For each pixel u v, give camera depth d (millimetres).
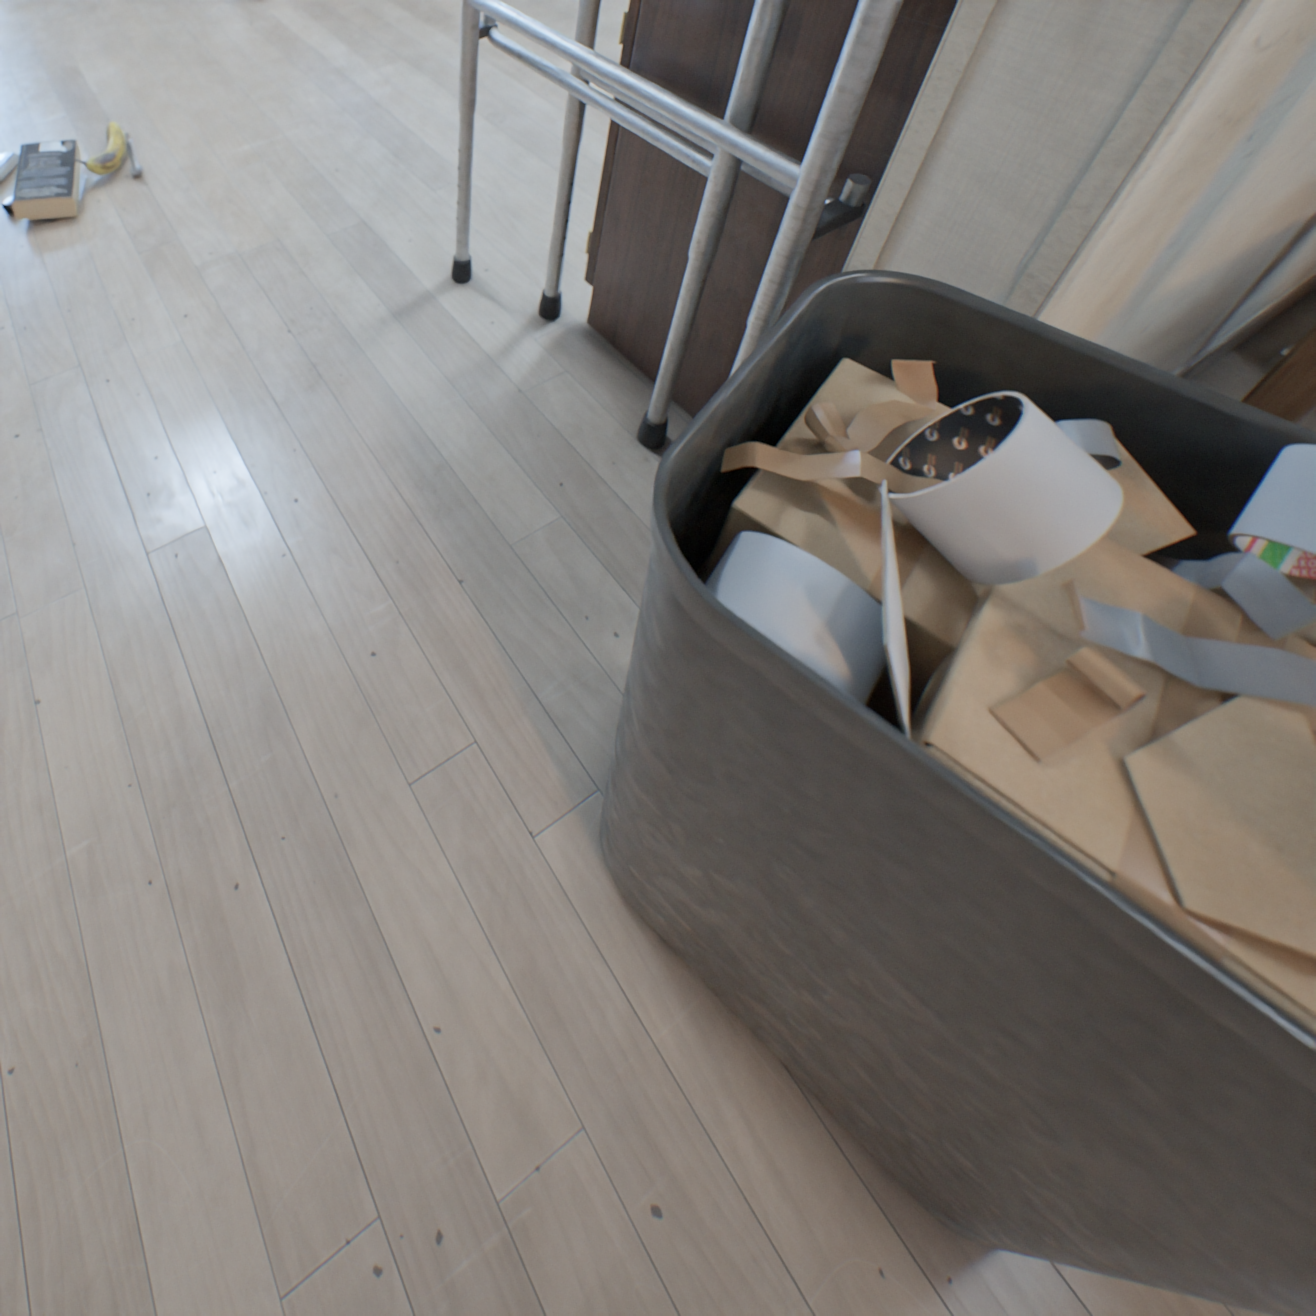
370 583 892
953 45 511
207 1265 534
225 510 976
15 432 1094
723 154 737
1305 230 851
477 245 1329
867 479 445
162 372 1160
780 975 502
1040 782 314
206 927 671
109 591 907
